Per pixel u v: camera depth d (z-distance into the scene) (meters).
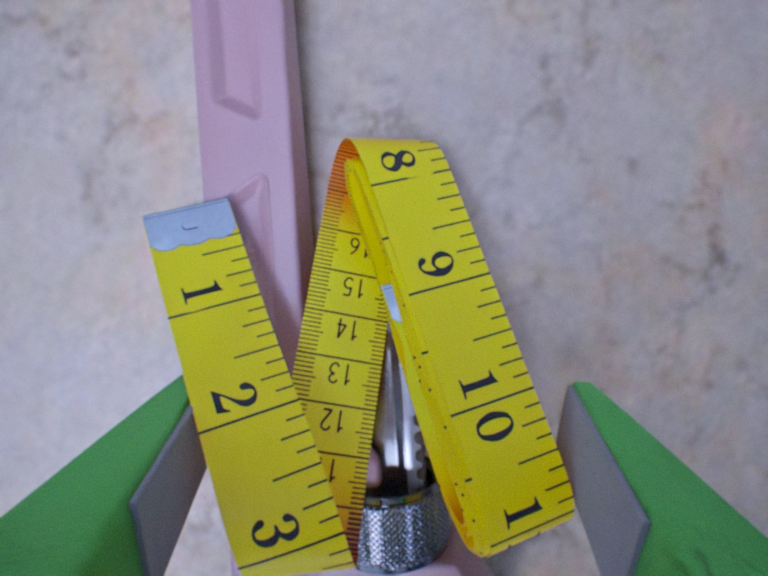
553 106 0.148
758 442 0.155
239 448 0.102
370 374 0.124
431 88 0.148
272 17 0.128
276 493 0.100
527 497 0.108
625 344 0.153
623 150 0.149
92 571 0.073
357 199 0.134
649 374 0.154
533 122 0.149
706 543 0.078
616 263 0.151
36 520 0.077
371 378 0.124
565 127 0.149
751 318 0.153
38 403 0.152
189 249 0.122
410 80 0.147
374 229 0.132
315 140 0.148
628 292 0.152
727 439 0.155
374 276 0.132
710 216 0.151
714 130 0.149
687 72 0.148
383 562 0.126
